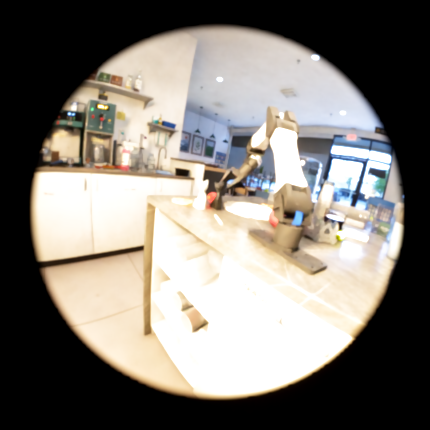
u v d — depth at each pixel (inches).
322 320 9.66
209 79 128.25
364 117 122.13
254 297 13.61
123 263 62.39
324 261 14.48
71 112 46.40
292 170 15.49
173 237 30.91
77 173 46.98
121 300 45.58
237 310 15.12
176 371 30.30
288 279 10.93
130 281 54.04
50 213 44.26
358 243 21.74
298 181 15.05
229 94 151.80
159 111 80.86
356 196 166.43
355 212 40.69
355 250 18.67
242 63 98.38
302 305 9.93
